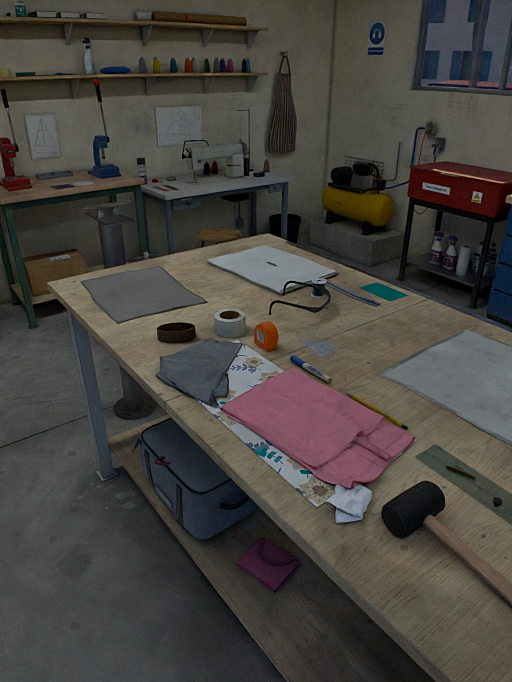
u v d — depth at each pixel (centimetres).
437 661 62.4
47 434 241.3
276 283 169.1
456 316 152.4
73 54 336.3
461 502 86.5
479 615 67.8
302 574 156.1
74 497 205.7
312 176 512.0
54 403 263.8
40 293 347.6
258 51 419.6
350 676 128.4
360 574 74.0
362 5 423.6
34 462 223.8
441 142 403.3
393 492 88.7
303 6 427.4
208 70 392.0
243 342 137.2
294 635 138.5
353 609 145.4
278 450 98.2
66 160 362.3
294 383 116.8
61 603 163.5
